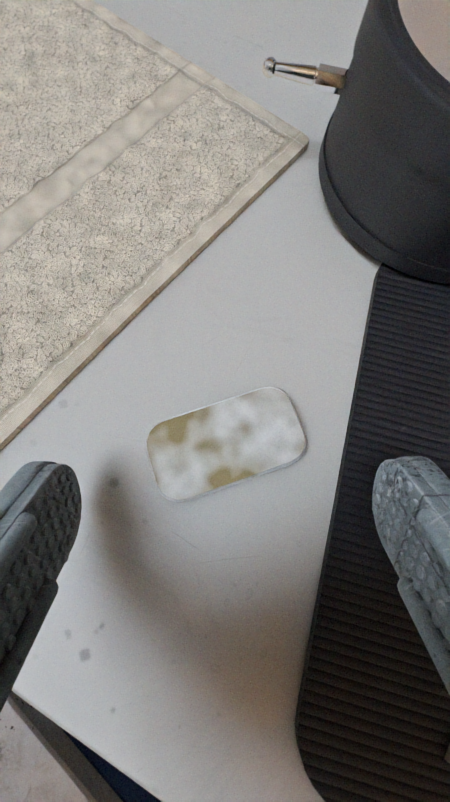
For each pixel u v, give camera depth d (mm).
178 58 180
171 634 115
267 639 115
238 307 147
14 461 129
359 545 119
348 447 127
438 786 102
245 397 125
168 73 177
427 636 73
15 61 178
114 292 144
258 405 124
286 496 127
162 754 107
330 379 139
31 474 88
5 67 177
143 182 159
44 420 134
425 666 110
